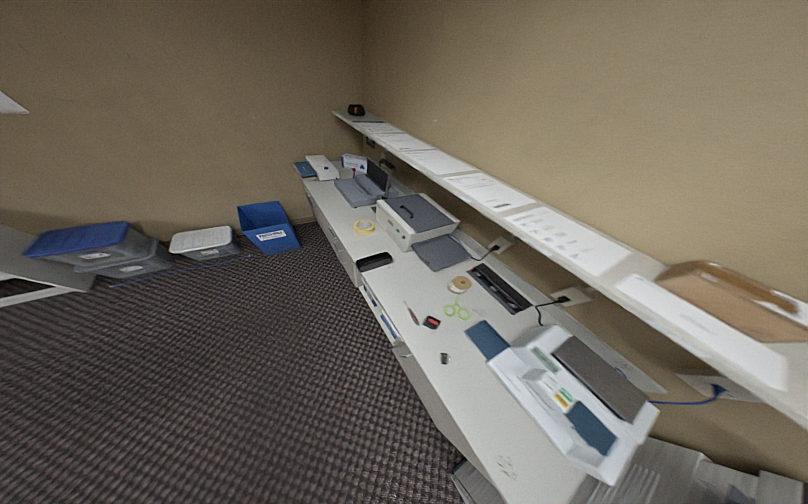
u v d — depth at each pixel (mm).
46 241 1178
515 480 475
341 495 891
